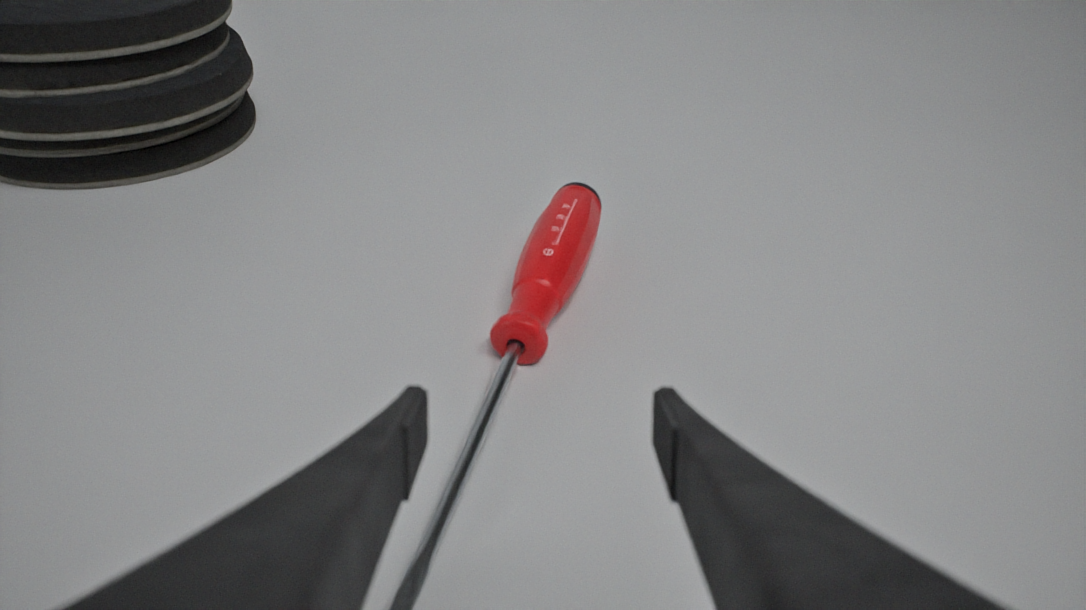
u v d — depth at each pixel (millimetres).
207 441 279
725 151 497
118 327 323
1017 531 276
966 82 631
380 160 452
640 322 353
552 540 258
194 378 303
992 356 353
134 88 388
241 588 92
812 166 490
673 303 366
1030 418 323
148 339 319
